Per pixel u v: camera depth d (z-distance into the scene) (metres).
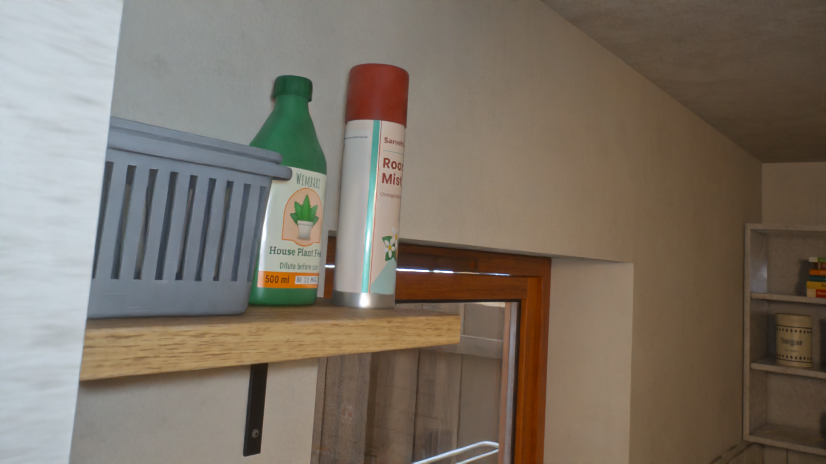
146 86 0.614
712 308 2.103
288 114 0.604
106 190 0.546
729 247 2.287
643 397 1.606
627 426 1.535
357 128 0.644
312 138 0.620
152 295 0.425
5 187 0.214
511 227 1.130
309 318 0.493
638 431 1.576
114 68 0.244
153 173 0.579
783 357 2.400
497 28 1.108
